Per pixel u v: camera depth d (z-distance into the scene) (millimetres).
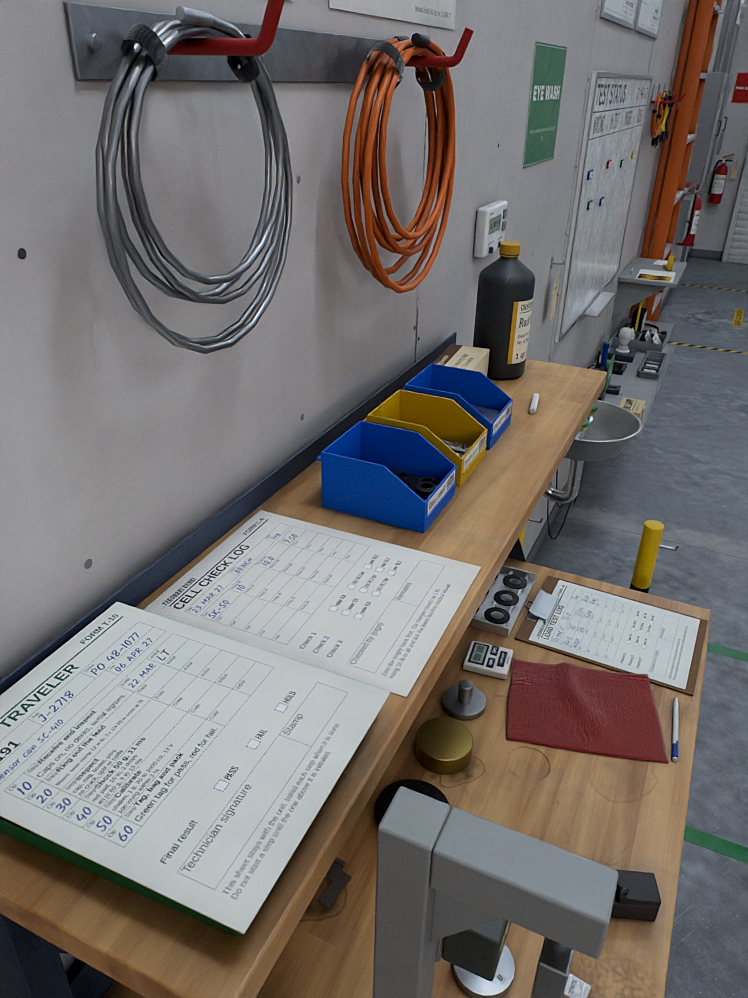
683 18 3695
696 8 3616
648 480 3838
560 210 2180
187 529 842
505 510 923
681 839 1039
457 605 752
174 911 473
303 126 873
